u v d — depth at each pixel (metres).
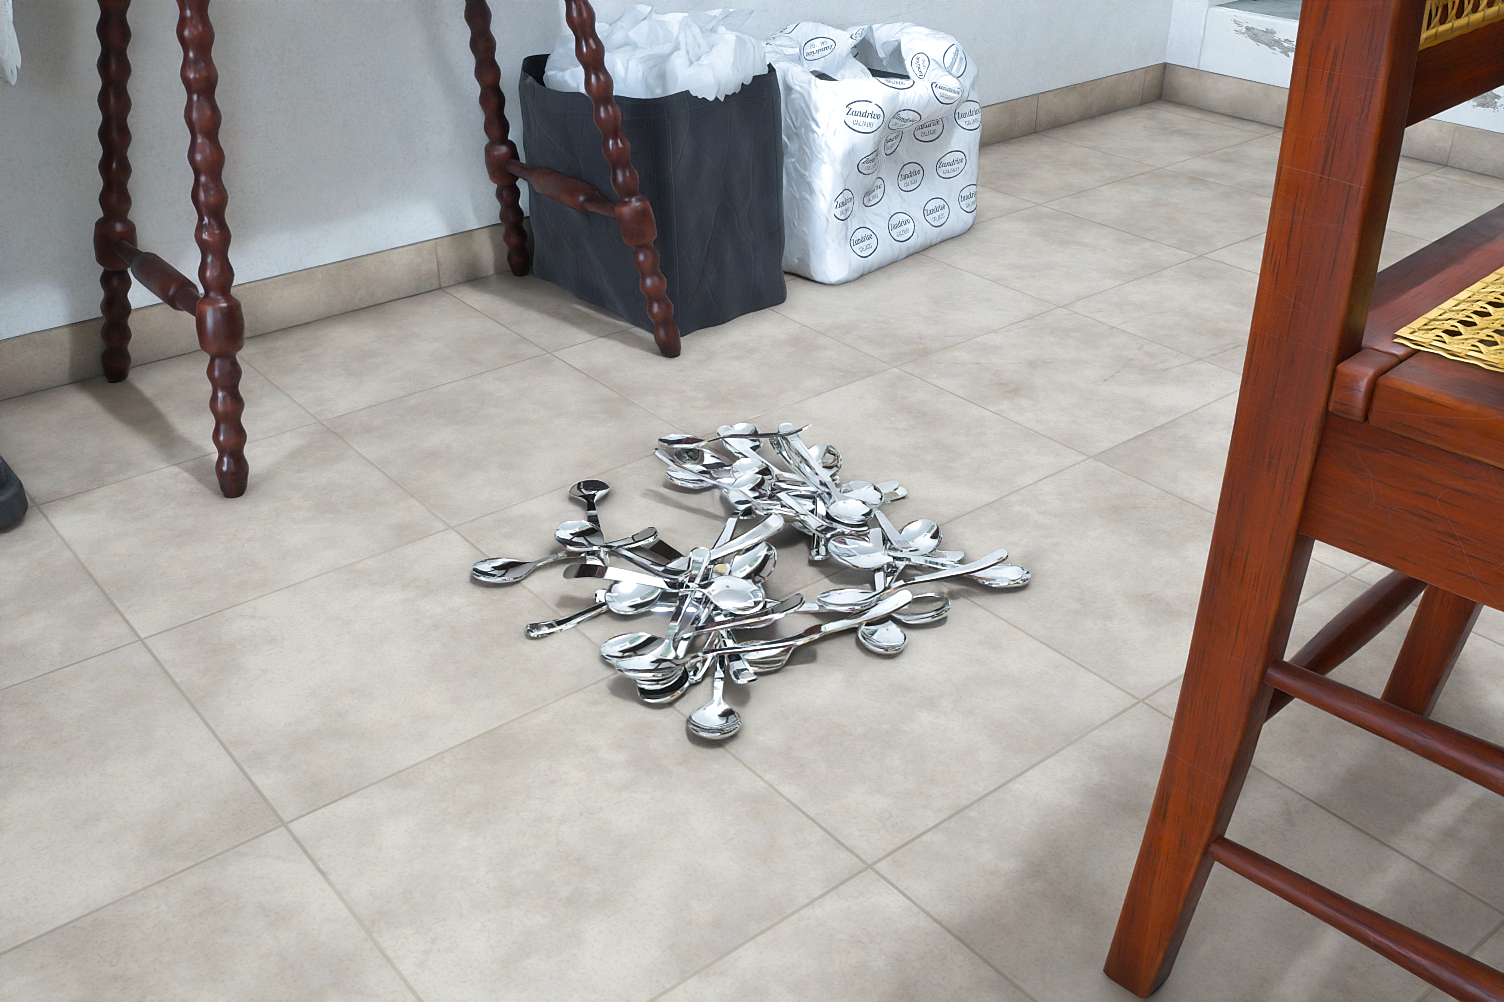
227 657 1.259
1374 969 0.954
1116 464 1.558
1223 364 1.780
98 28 1.537
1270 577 0.749
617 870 1.033
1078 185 2.400
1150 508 1.476
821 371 1.768
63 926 0.991
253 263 1.837
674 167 1.763
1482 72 0.719
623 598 1.315
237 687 1.222
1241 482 0.742
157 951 0.971
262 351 1.826
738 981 0.945
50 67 1.608
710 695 1.209
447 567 1.384
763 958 0.962
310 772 1.127
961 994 0.936
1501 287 0.762
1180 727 0.827
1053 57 2.637
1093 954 0.965
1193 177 2.433
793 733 1.165
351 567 1.384
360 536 1.434
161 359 1.802
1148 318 1.907
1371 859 1.041
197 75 1.372
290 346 1.839
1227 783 0.819
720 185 1.826
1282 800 1.095
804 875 1.028
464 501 1.494
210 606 1.328
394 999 0.935
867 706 1.195
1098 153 2.557
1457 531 0.674
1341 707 0.756
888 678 1.228
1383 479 0.691
